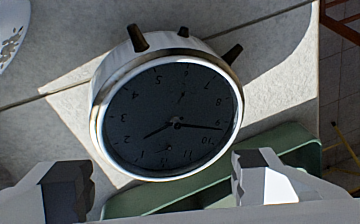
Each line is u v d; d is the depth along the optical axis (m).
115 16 0.182
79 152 0.229
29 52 0.178
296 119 0.295
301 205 0.064
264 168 0.098
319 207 0.063
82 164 0.098
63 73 0.191
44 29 0.174
